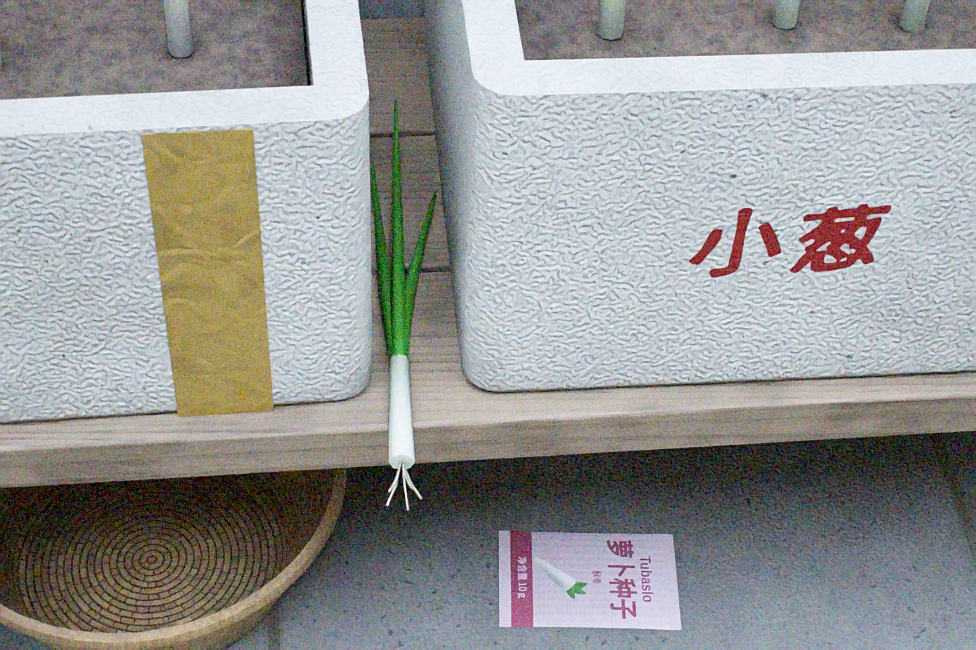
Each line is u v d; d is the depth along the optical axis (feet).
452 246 3.186
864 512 4.330
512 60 2.664
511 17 2.737
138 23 2.937
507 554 4.188
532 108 2.634
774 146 2.733
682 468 4.400
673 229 2.837
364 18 3.897
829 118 2.704
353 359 2.984
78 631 3.601
